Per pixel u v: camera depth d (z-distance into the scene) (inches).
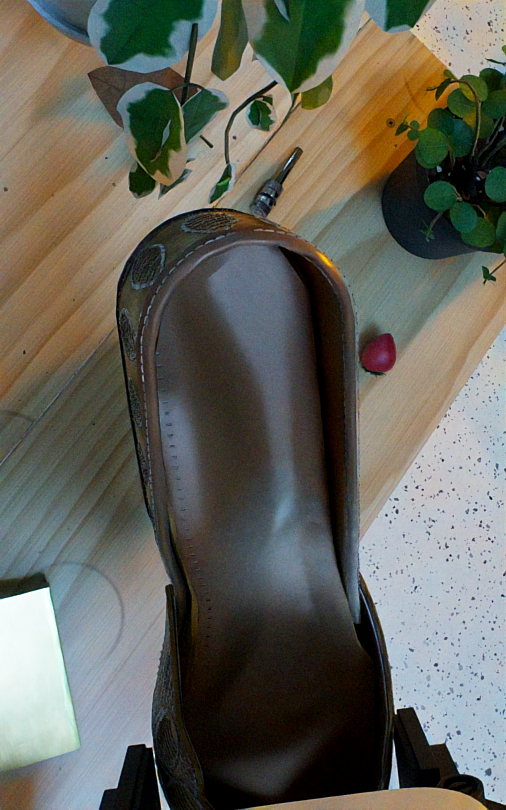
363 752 11.74
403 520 57.06
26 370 21.87
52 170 22.51
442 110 22.08
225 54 11.23
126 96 11.50
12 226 22.07
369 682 11.30
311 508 10.41
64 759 21.35
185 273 7.82
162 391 9.13
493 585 58.76
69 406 22.13
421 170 22.23
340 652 11.17
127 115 11.87
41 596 20.77
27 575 21.45
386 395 24.99
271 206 23.92
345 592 10.93
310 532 10.54
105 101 22.94
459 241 22.65
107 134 23.05
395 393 25.09
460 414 59.10
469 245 22.67
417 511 57.44
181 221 9.30
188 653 10.49
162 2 10.47
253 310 9.67
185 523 9.47
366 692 11.38
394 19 11.50
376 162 25.54
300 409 10.07
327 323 9.49
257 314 9.69
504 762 57.87
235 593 10.25
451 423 58.82
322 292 9.39
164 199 23.40
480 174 23.24
